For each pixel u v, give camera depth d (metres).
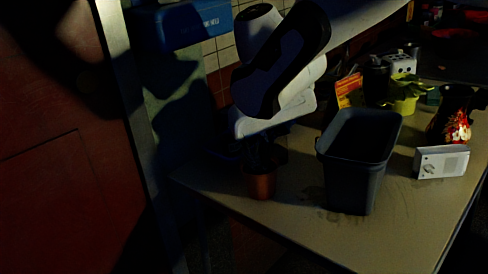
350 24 0.410
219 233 1.187
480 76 1.225
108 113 0.742
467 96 0.772
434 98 1.062
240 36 0.634
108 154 0.768
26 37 0.589
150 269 0.950
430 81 1.229
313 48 0.433
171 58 0.863
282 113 0.792
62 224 0.725
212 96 0.997
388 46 1.615
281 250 1.542
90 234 0.780
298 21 0.424
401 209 0.701
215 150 0.943
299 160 0.887
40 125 0.649
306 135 0.990
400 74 1.044
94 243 0.793
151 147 0.828
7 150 0.619
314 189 0.783
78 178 0.725
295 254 1.557
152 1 0.780
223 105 1.039
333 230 0.672
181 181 0.859
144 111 0.788
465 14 1.707
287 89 0.571
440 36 1.455
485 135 0.900
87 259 0.791
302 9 0.415
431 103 1.067
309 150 0.922
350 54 1.529
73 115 0.689
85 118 0.708
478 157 0.823
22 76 0.606
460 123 0.805
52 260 0.729
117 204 0.819
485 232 1.551
